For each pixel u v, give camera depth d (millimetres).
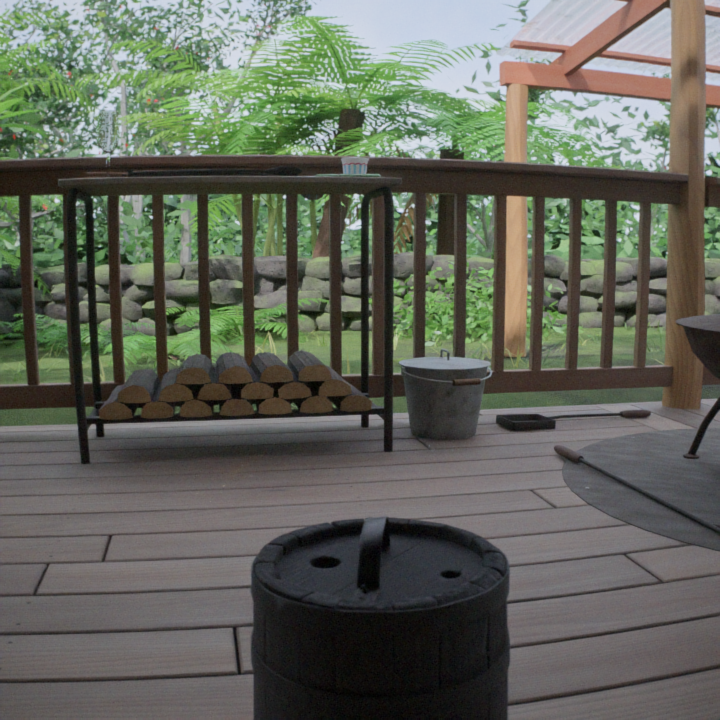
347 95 6814
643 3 3225
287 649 645
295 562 738
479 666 654
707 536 1428
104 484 1806
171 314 6571
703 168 2585
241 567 1324
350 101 6806
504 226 2507
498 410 2724
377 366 2513
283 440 2276
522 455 2095
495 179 2470
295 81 7108
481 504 1676
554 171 2455
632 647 1014
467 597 638
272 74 6472
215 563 1339
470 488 1796
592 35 3733
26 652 985
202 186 1998
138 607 1150
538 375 2626
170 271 6446
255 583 681
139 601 1172
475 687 649
